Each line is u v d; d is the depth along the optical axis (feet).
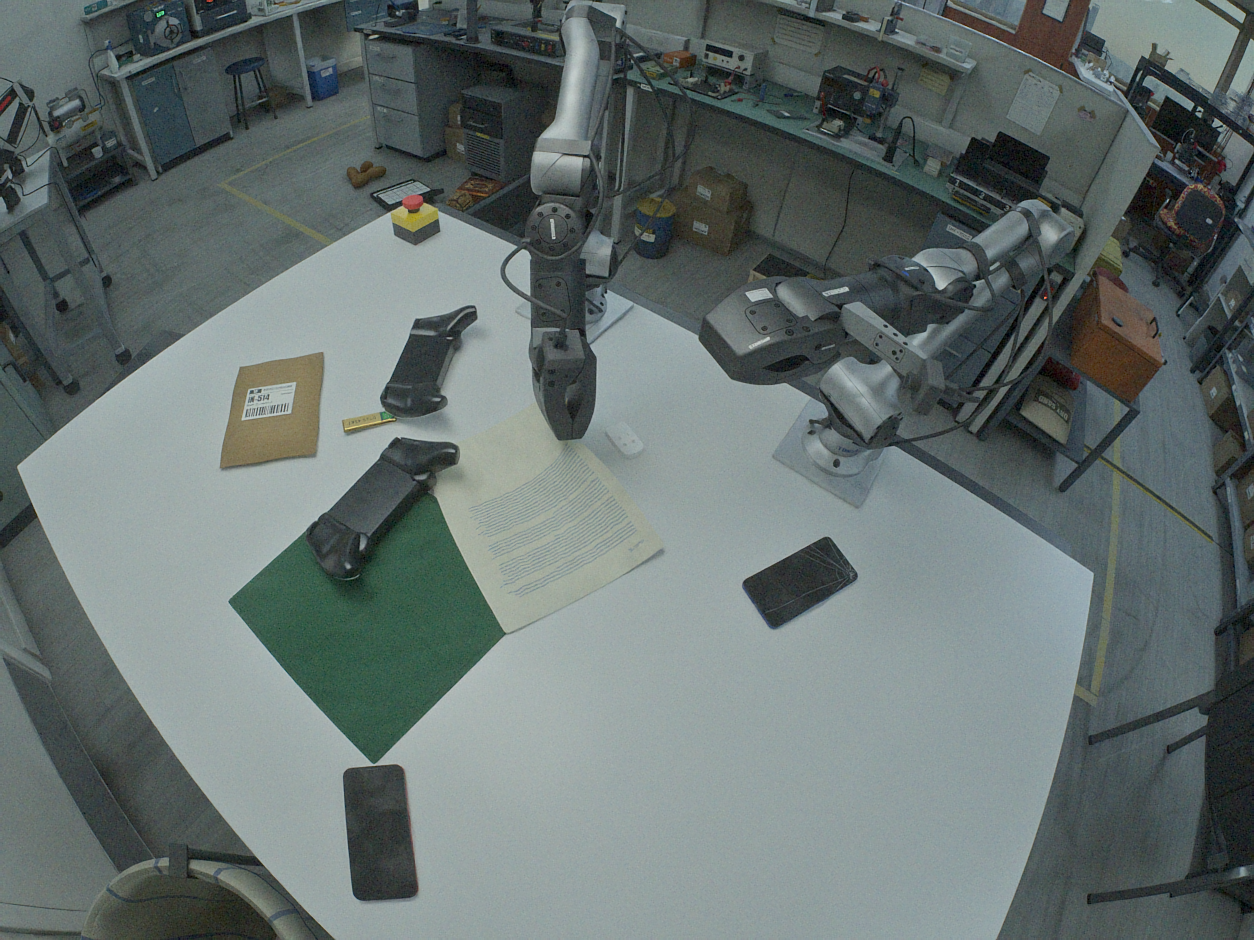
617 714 1.987
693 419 2.849
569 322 2.204
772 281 1.785
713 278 8.507
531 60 7.328
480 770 1.828
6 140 4.795
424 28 8.378
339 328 3.075
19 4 6.128
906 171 5.815
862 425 2.405
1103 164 5.276
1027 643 2.215
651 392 2.936
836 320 1.738
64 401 6.224
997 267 1.972
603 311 3.201
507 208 6.050
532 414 2.673
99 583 2.038
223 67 11.184
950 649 2.194
